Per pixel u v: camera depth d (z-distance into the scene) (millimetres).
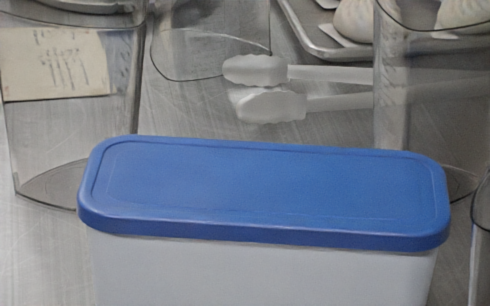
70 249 993
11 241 1000
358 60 1286
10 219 1026
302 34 1292
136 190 891
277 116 1169
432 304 948
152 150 938
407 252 863
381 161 936
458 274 982
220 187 902
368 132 1167
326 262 872
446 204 885
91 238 885
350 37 1310
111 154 931
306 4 1405
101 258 886
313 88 1238
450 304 949
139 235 870
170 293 894
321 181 913
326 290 884
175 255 877
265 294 889
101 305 909
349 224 859
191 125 1167
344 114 1195
